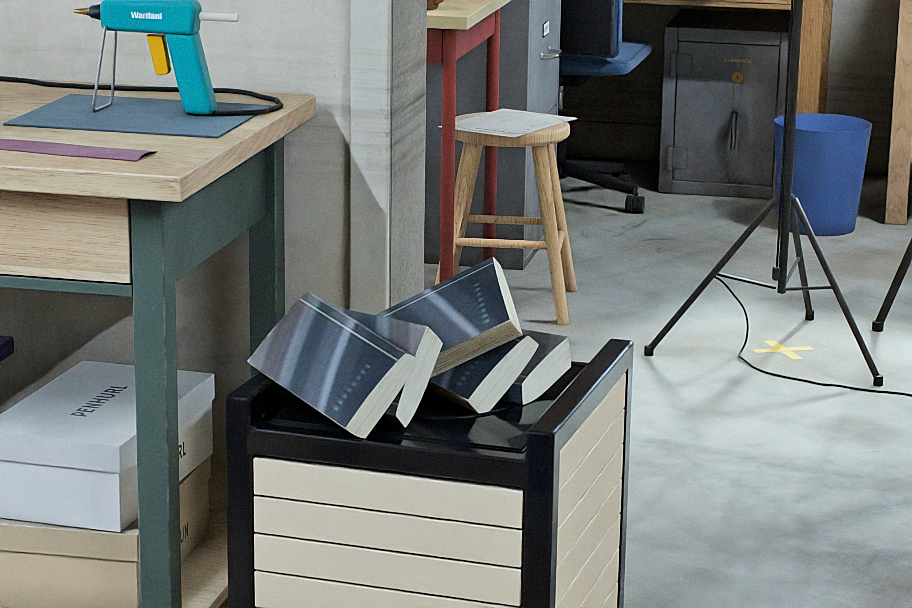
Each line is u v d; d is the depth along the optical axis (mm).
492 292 2557
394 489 2473
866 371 4834
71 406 2826
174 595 2643
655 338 4916
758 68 6393
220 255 3080
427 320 2581
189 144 2624
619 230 6081
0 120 2751
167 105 2853
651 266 5700
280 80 2994
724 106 6443
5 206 2542
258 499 2529
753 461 4249
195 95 2776
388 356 2468
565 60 6103
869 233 6093
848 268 5712
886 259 5811
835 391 4690
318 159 3012
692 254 5830
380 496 2480
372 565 2506
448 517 2461
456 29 4912
